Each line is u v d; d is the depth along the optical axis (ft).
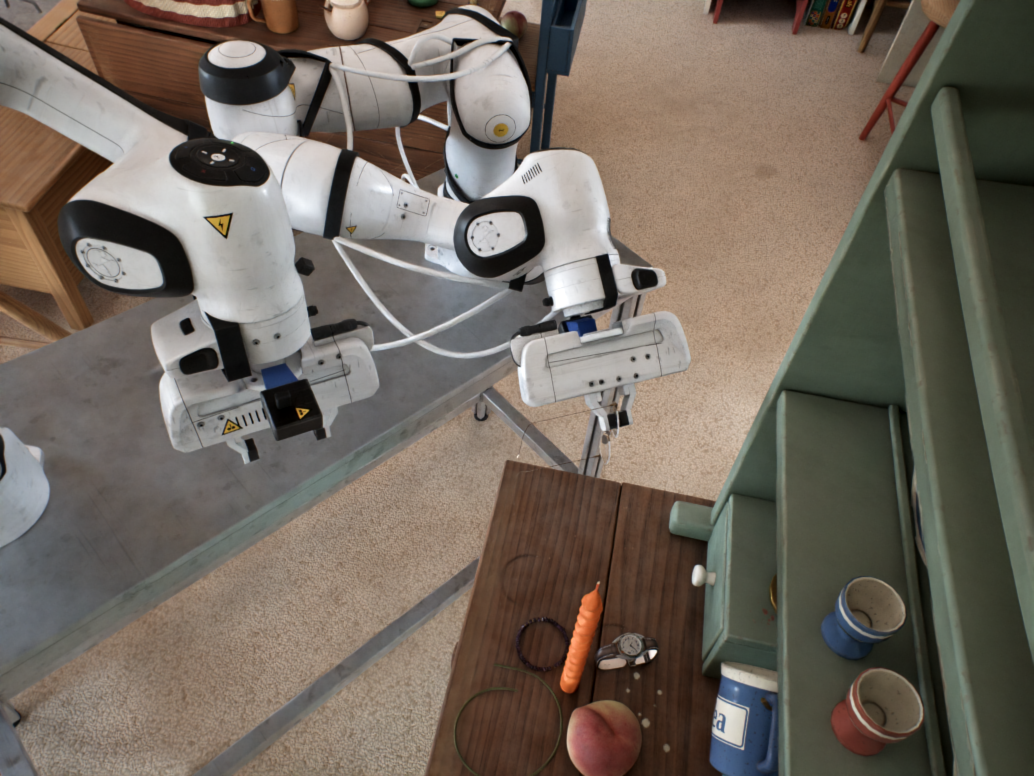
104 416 4.041
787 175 10.324
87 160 7.636
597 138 10.546
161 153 2.430
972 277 1.664
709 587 3.555
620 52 11.792
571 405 7.903
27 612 3.448
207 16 6.883
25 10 9.596
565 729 3.255
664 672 3.419
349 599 6.569
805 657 2.363
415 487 7.228
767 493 3.461
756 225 9.712
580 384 3.122
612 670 3.408
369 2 7.357
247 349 2.454
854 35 12.429
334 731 5.973
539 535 3.758
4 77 2.392
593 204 3.061
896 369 2.801
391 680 6.210
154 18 6.931
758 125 10.932
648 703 3.339
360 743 5.936
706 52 11.932
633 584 3.645
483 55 3.871
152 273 2.279
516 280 3.304
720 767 2.597
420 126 7.046
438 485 7.256
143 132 2.503
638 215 9.689
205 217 2.183
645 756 3.218
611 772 3.006
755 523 3.416
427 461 7.401
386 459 6.960
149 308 4.479
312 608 6.507
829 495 2.700
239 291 2.334
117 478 3.841
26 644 3.372
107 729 5.909
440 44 3.983
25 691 6.038
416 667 6.279
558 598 3.579
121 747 5.844
